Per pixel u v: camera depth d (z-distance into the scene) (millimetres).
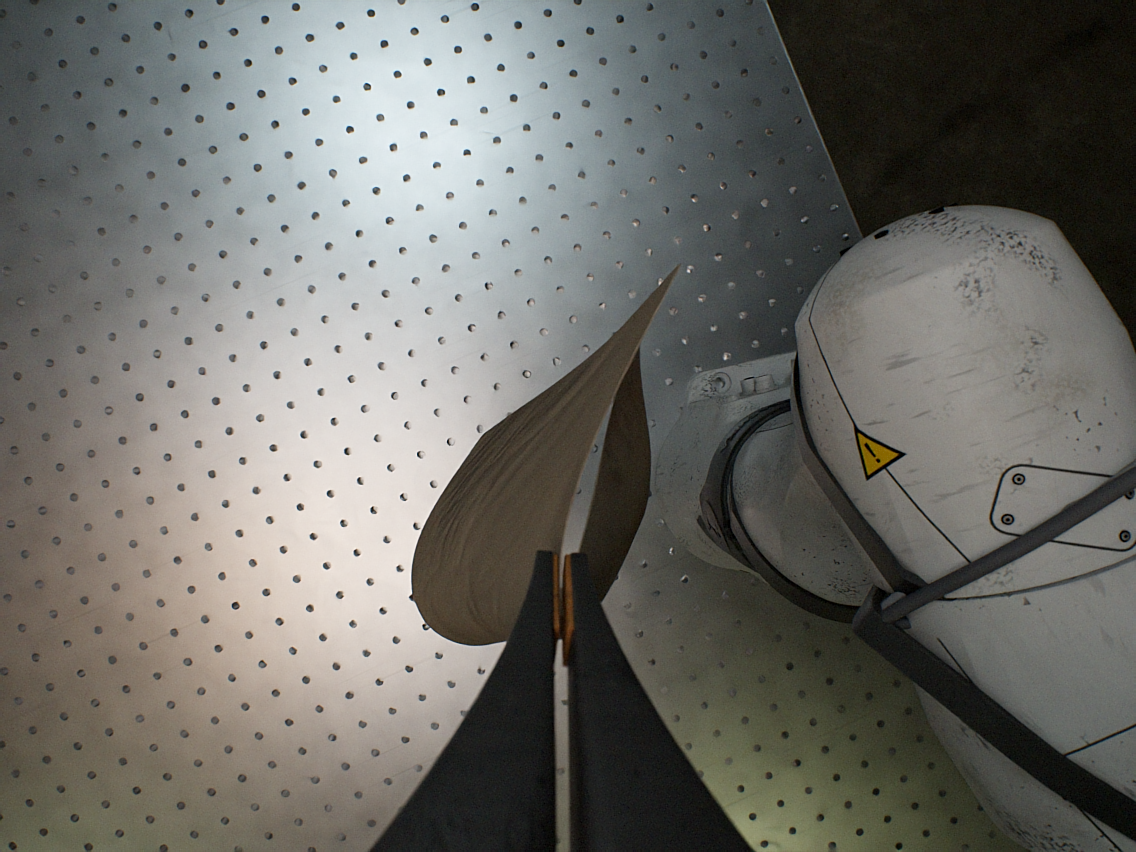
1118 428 253
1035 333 251
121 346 607
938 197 1416
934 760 656
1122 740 256
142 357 608
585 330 629
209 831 620
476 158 620
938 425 260
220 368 612
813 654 647
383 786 628
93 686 612
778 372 629
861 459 285
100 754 614
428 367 622
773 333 638
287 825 624
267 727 621
